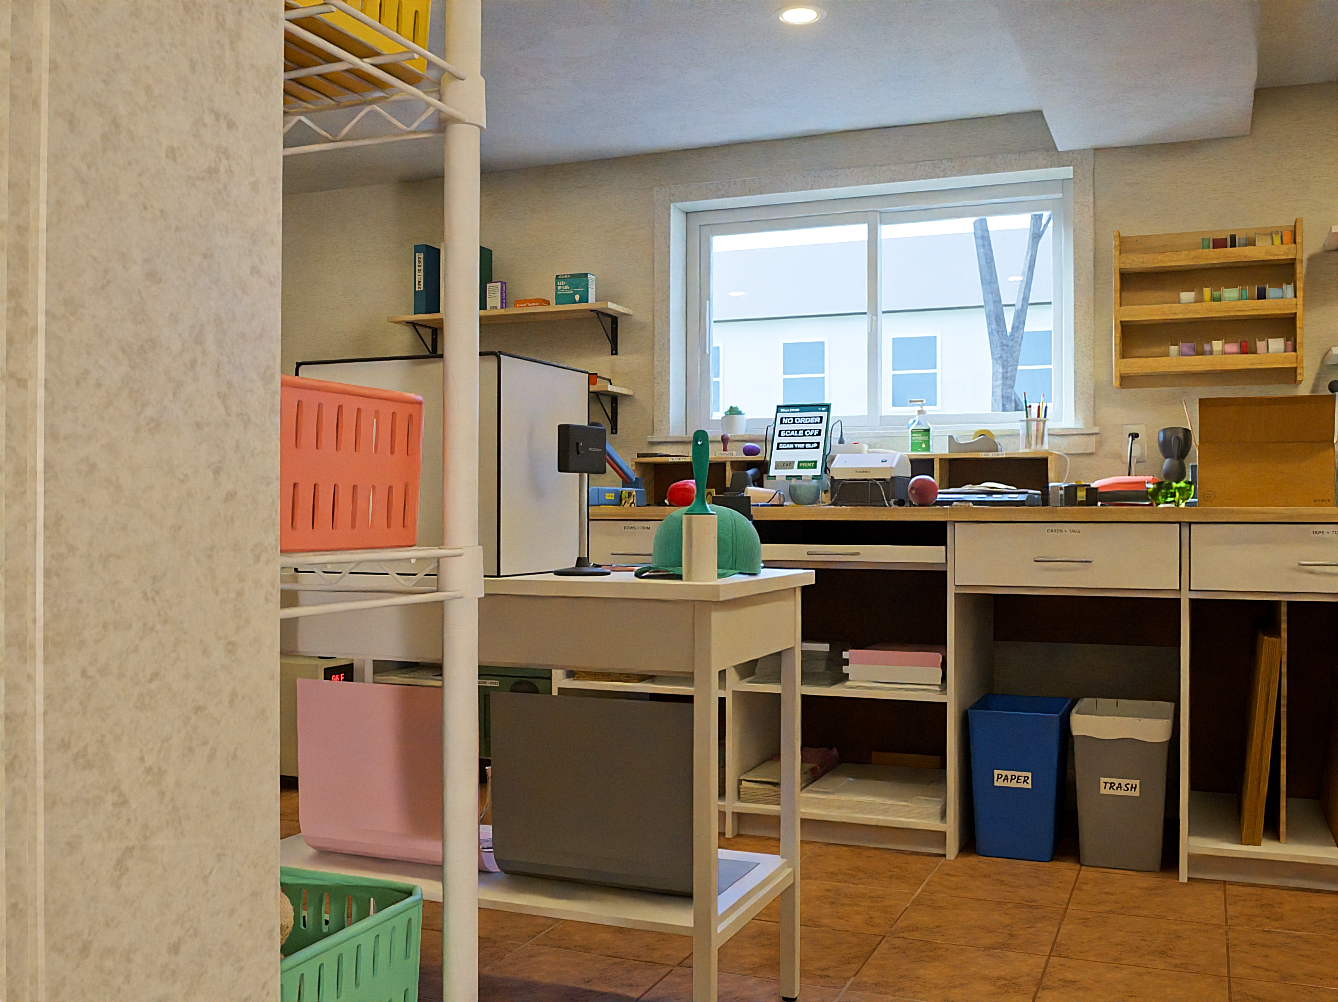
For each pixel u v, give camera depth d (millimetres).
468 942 927
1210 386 3713
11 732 430
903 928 2749
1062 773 3404
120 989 465
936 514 3285
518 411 2124
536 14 3153
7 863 428
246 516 529
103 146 459
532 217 4559
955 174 3985
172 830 490
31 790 435
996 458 3840
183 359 496
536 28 3245
